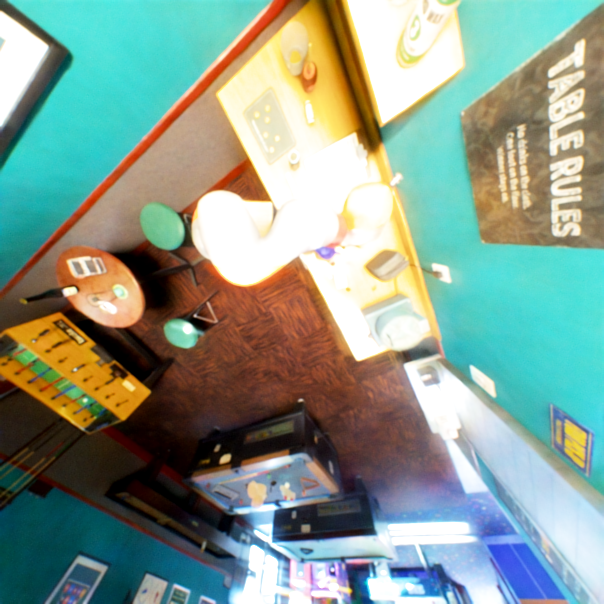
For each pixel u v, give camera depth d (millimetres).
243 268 373
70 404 2010
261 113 804
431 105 498
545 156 339
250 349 2520
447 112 467
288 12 713
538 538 1172
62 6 440
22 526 2445
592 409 481
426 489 3649
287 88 766
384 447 3191
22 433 2747
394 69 397
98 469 3237
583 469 593
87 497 3003
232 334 2438
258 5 643
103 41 524
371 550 3237
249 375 2731
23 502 2523
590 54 253
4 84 493
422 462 3282
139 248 1930
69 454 3036
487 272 584
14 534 2379
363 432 3067
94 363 1868
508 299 559
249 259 366
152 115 783
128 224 1427
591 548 686
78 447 3151
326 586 4838
